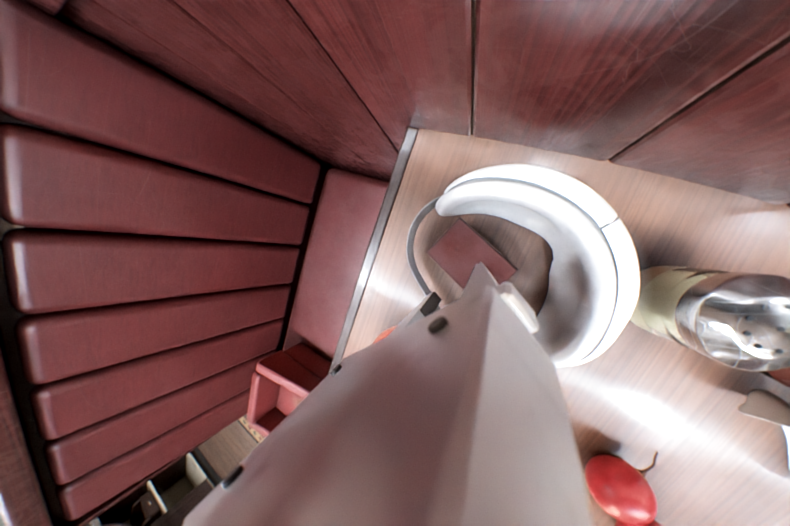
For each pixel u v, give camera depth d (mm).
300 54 175
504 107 159
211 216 437
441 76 151
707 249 152
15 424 275
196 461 2235
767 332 86
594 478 170
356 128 303
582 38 92
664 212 161
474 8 102
